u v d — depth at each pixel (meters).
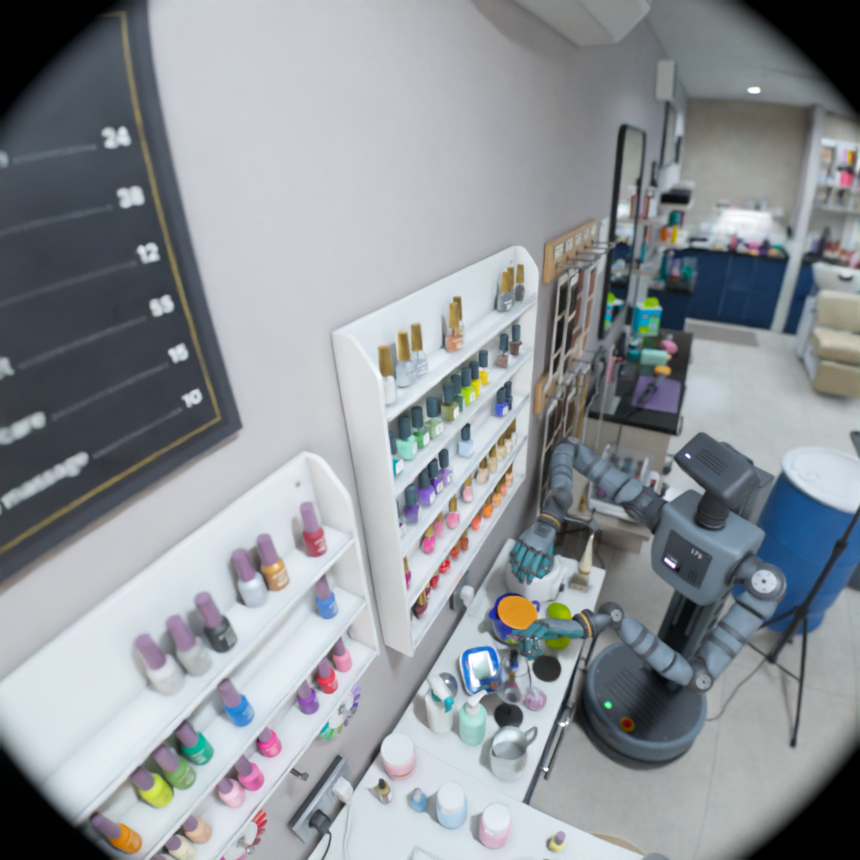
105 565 0.388
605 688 1.615
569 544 2.544
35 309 0.290
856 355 3.514
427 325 0.774
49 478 0.322
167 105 0.343
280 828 0.727
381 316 0.655
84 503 0.350
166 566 0.433
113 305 0.339
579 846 0.806
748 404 3.767
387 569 0.781
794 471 1.806
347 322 0.612
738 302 5.273
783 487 1.809
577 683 1.858
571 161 1.327
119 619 0.397
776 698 1.689
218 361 0.438
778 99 4.161
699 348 4.857
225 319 0.449
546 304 1.400
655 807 1.419
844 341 3.626
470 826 0.857
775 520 1.840
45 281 0.291
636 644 1.013
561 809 1.453
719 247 5.181
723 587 1.090
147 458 0.393
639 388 2.371
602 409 2.143
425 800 0.876
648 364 2.625
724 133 4.942
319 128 0.491
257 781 0.557
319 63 0.465
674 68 2.447
